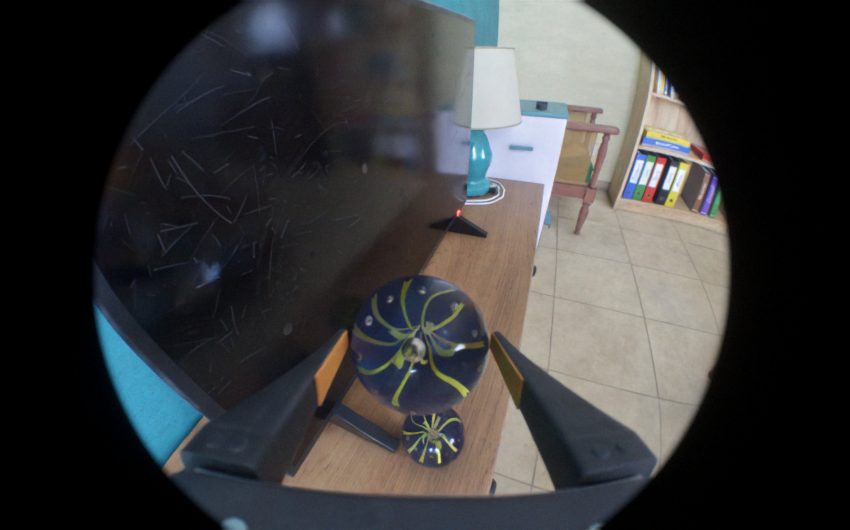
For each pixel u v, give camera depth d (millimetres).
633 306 1162
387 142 319
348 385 365
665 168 1601
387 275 401
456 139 567
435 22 356
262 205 186
